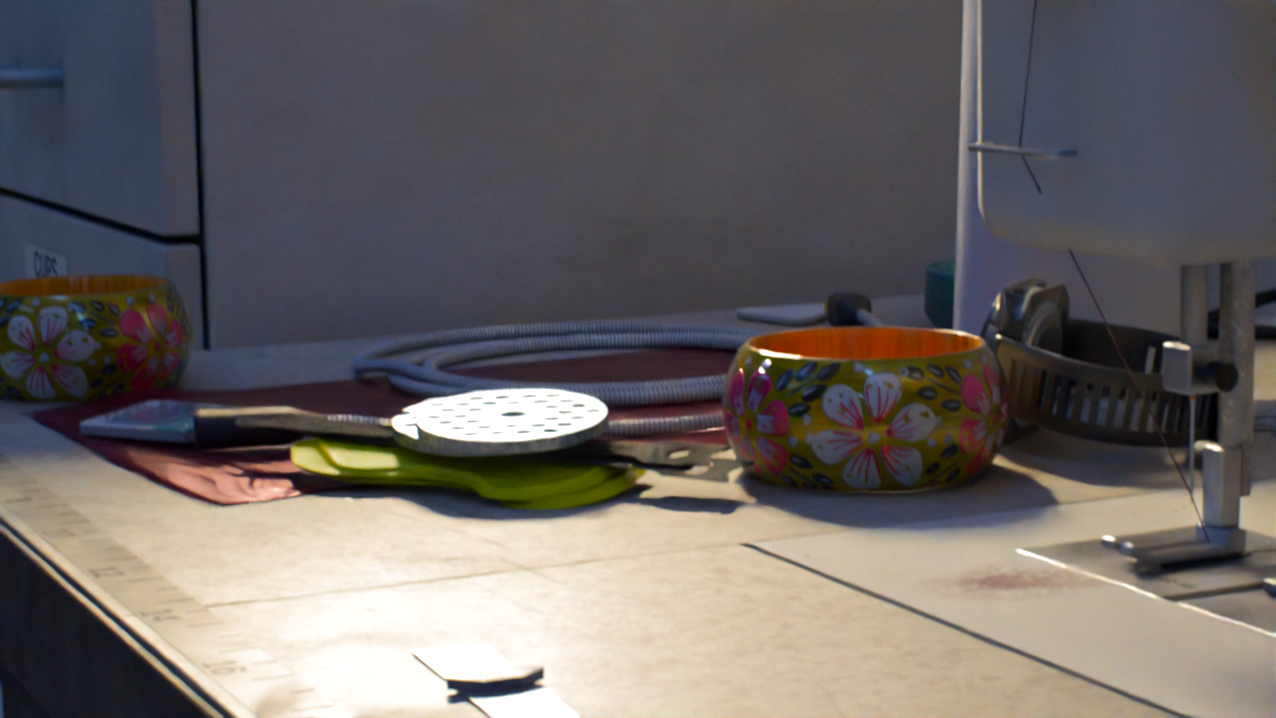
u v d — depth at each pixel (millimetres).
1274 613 574
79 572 635
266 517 698
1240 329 623
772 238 1183
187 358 929
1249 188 580
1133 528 664
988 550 642
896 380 709
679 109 1156
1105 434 750
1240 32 574
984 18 626
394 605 597
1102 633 559
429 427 725
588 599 599
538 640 563
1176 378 621
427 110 1105
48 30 1229
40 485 746
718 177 1168
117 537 675
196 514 703
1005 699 509
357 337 1104
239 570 635
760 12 1167
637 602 596
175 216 1067
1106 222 587
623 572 626
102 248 1161
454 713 507
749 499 711
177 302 922
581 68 1133
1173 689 513
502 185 1124
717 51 1160
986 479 733
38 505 717
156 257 1076
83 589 619
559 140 1133
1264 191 582
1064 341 810
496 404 747
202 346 1079
